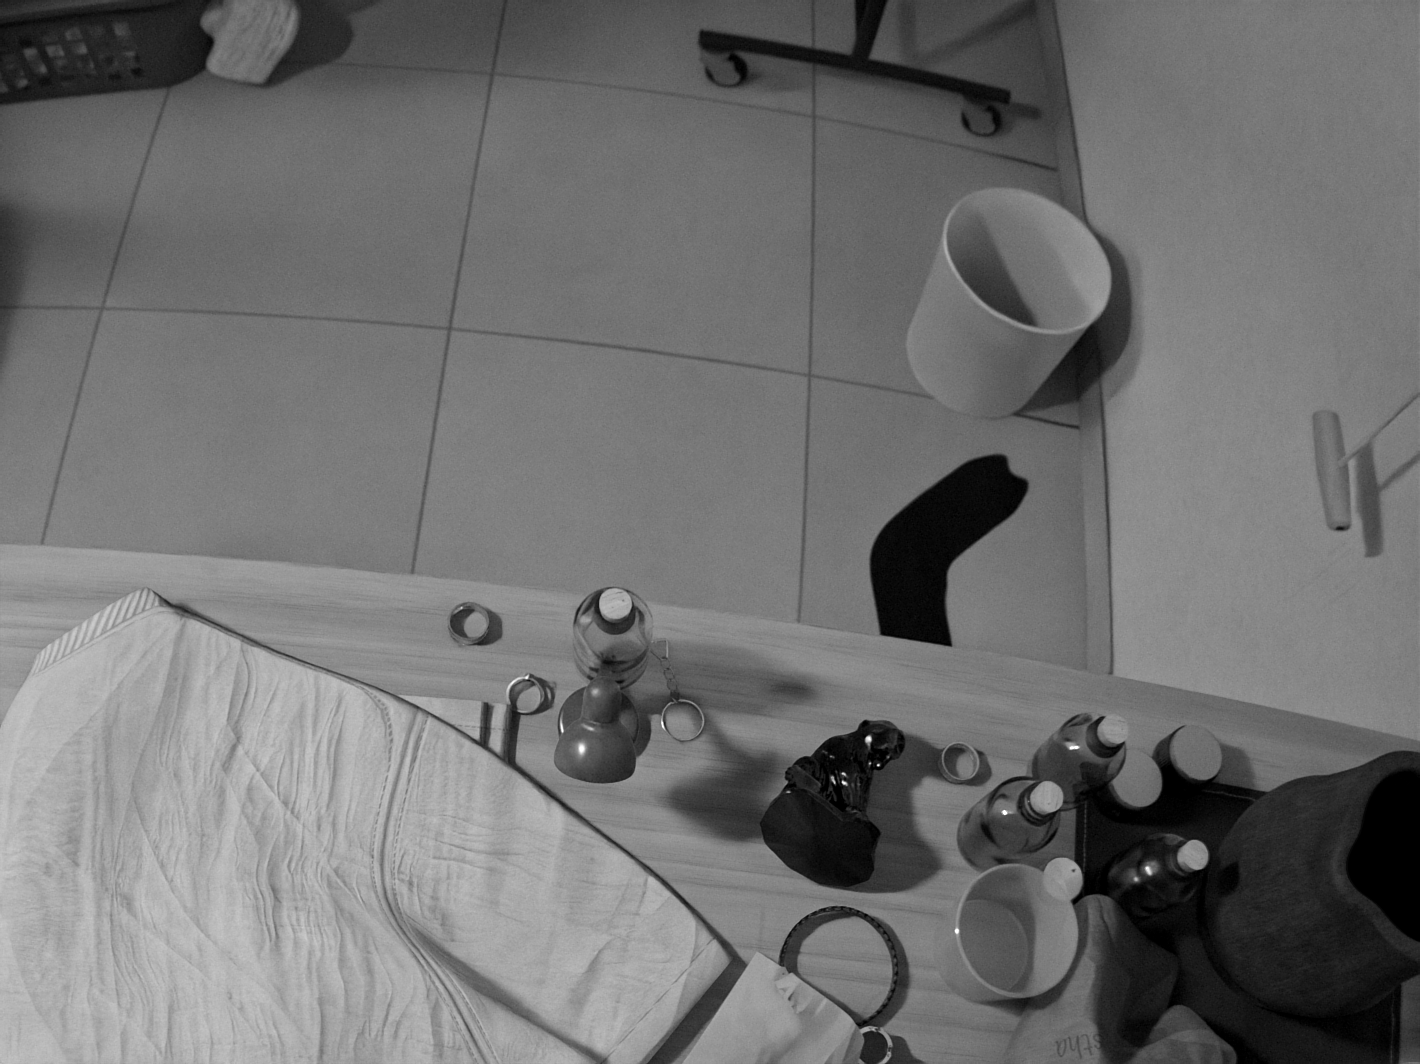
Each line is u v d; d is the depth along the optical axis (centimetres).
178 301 186.5
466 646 85.0
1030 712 85.1
